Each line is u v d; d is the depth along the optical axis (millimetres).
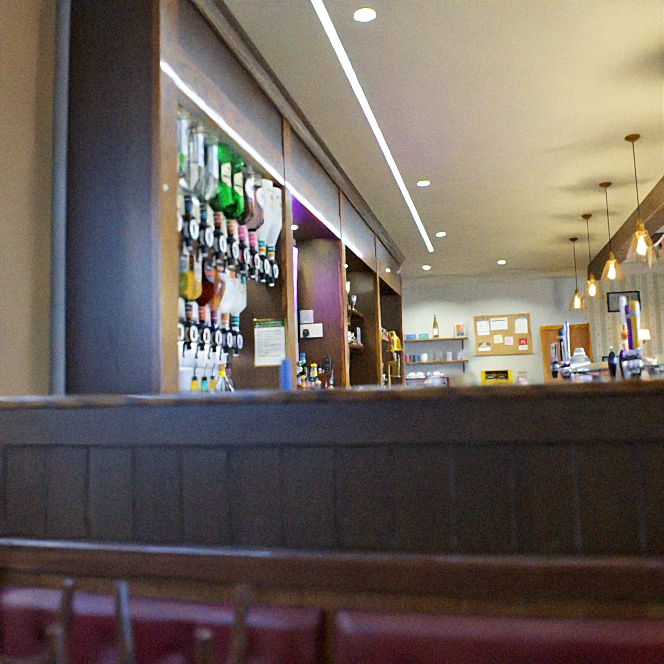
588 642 1137
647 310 7965
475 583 1216
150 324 1873
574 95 3183
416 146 3843
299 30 2531
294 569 1303
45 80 1975
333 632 1290
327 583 1285
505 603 1214
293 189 3269
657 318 7930
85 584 1433
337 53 2702
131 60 1955
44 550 1448
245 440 1410
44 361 1920
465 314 8510
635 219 5399
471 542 1291
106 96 1967
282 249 3098
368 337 5622
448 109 3325
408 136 3682
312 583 1292
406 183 4559
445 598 1242
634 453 1229
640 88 3109
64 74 2009
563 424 1253
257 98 2812
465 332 8494
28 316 1861
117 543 1427
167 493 1459
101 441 1496
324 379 4214
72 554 1429
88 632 1379
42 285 1928
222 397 1421
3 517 1562
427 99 3200
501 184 4638
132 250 1905
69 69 2009
